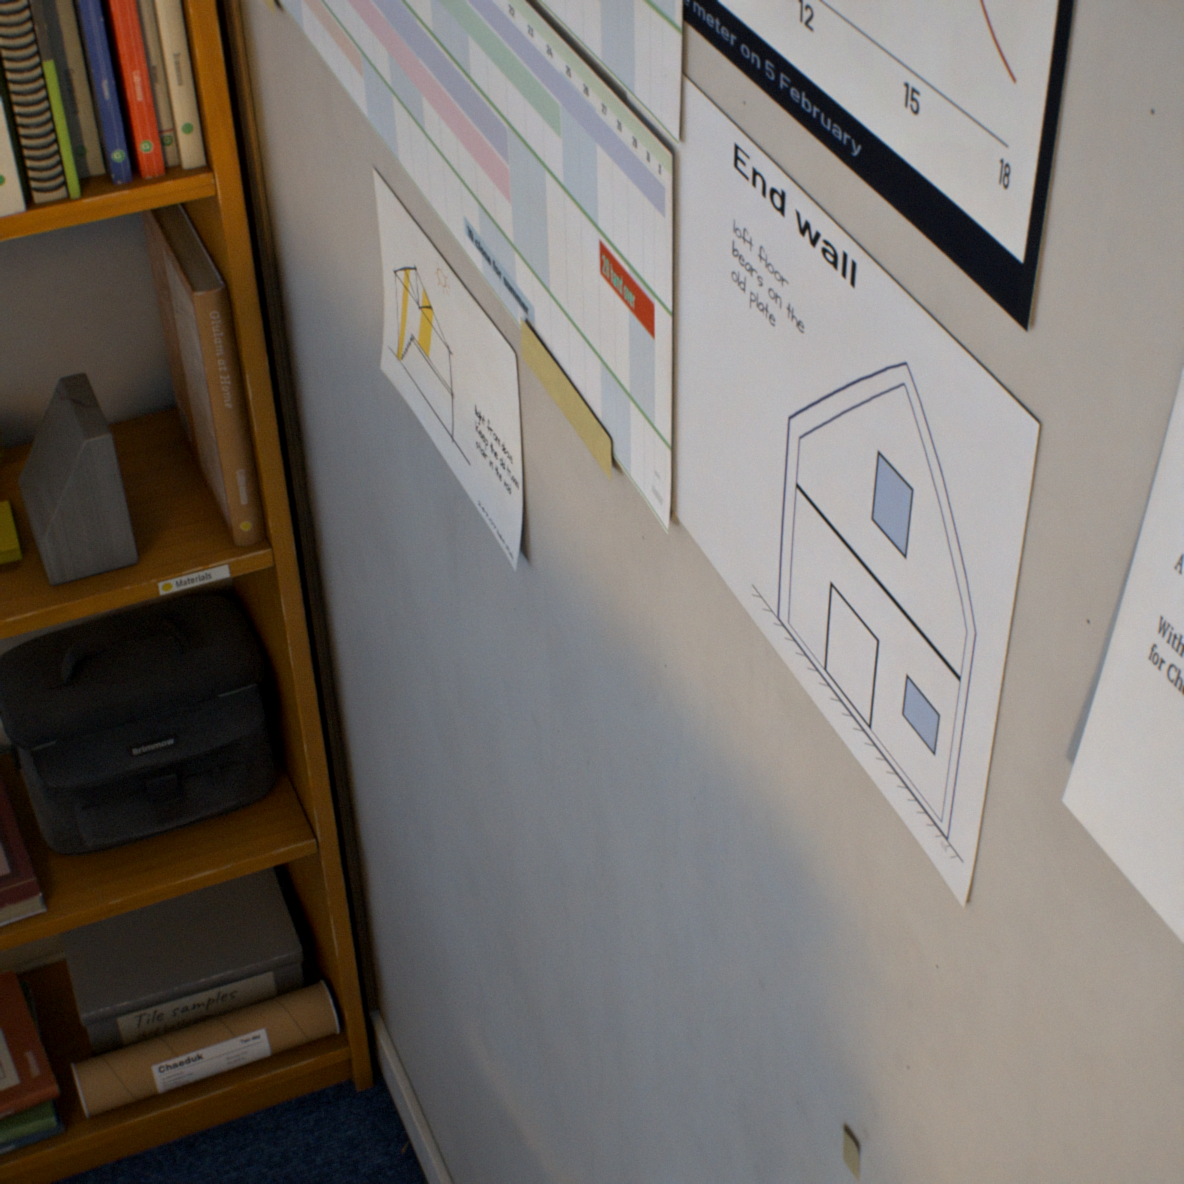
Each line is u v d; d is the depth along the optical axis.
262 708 1.909
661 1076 1.187
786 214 0.714
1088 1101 0.682
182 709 1.881
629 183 0.837
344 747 1.953
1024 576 0.627
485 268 1.063
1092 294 0.550
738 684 0.889
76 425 1.657
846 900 0.838
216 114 1.485
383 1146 2.166
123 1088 2.090
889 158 0.633
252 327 1.602
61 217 1.488
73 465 1.648
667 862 1.061
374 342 1.371
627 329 0.886
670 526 0.917
